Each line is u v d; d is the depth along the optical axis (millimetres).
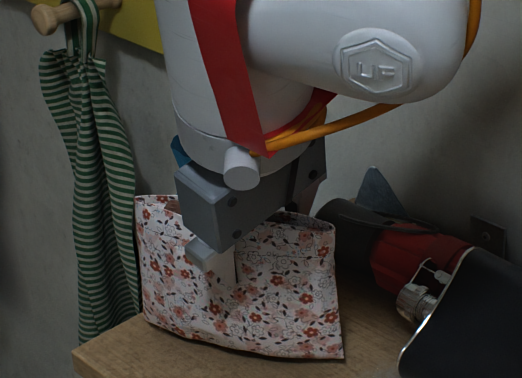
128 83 1135
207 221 640
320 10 510
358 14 504
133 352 760
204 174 635
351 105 911
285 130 590
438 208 882
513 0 760
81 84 1089
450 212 874
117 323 1216
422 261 760
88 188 1111
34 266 1444
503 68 786
